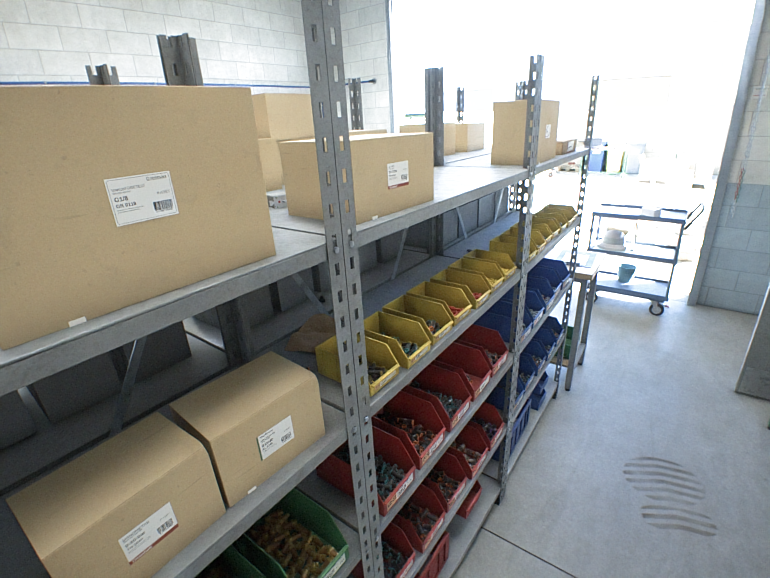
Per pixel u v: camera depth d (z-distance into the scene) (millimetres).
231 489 626
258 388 694
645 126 12056
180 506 552
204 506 587
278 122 1257
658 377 2876
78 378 856
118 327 419
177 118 450
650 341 3333
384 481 1078
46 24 3254
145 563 520
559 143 1791
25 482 702
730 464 2119
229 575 859
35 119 351
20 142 346
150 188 443
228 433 600
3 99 330
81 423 834
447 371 1395
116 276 433
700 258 3720
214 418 625
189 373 996
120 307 442
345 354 740
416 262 1687
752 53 3033
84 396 872
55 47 3338
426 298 1176
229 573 894
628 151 10842
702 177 10114
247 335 1033
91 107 383
